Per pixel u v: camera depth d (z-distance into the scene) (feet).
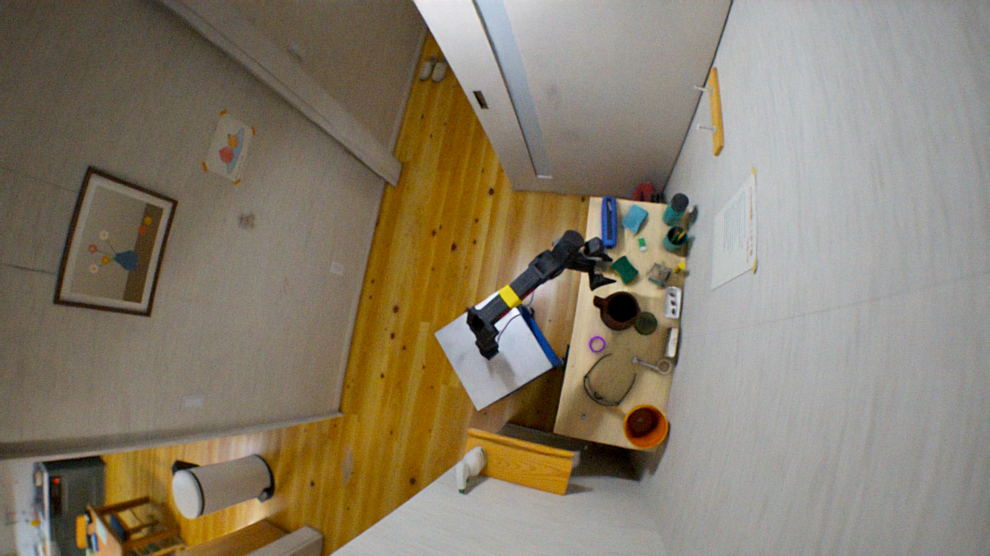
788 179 1.553
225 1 3.706
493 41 3.505
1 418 2.389
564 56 3.438
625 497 3.623
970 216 0.476
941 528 0.420
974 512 0.350
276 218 5.843
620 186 6.131
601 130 4.633
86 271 3.196
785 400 1.375
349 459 7.819
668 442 3.335
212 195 4.654
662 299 3.933
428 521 2.663
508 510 3.073
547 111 4.523
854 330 0.955
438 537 2.440
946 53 0.474
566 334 6.612
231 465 7.849
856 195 0.978
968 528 0.351
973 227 0.468
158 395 4.204
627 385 3.934
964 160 0.481
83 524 8.699
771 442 1.412
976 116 0.423
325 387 7.646
